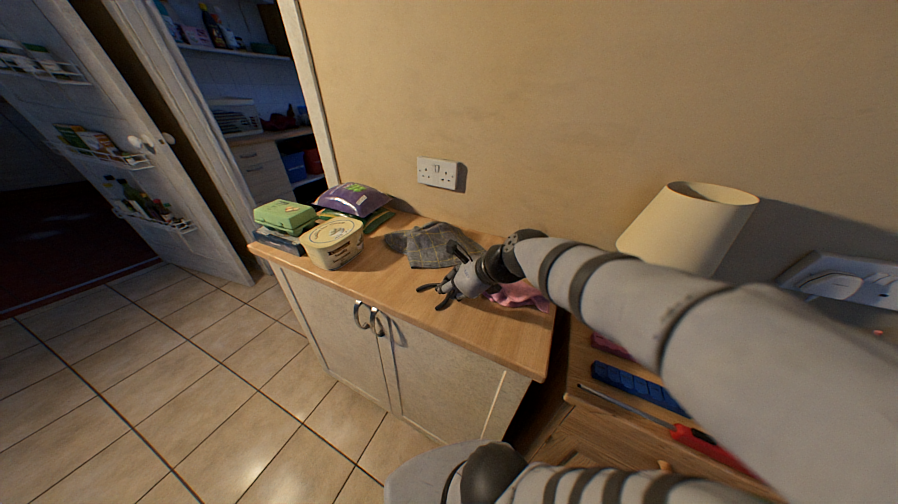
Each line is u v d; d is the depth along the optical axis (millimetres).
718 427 128
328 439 1113
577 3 491
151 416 1194
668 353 149
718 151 510
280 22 2189
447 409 804
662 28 463
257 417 1182
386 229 854
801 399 108
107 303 1743
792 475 108
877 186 465
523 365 458
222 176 1529
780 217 525
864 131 441
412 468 506
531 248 306
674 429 453
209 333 1552
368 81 762
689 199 452
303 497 969
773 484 114
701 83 476
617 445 556
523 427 955
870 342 113
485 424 729
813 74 431
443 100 690
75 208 2819
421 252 719
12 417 1217
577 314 230
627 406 478
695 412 137
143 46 1176
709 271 489
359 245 716
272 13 2181
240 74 2219
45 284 1884
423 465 510
